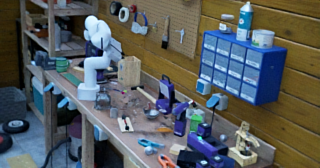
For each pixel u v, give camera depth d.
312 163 1.815
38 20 4.251
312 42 1.726
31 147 3.682
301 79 1.801
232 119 2.232
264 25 1.940
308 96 1.782
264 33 1.825
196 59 2.436
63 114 3.845
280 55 1.826
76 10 3.461
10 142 3.613
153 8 2.727
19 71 4.883
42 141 3.803
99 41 2.256
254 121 2.088
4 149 3.523
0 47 4.708
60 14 3.390
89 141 2.686
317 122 1.761
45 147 3.550
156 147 2.072
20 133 3.921
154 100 2.638
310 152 1.815
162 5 2.628
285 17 1.828
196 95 2.488
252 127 2.107
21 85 4.955
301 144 1.851
